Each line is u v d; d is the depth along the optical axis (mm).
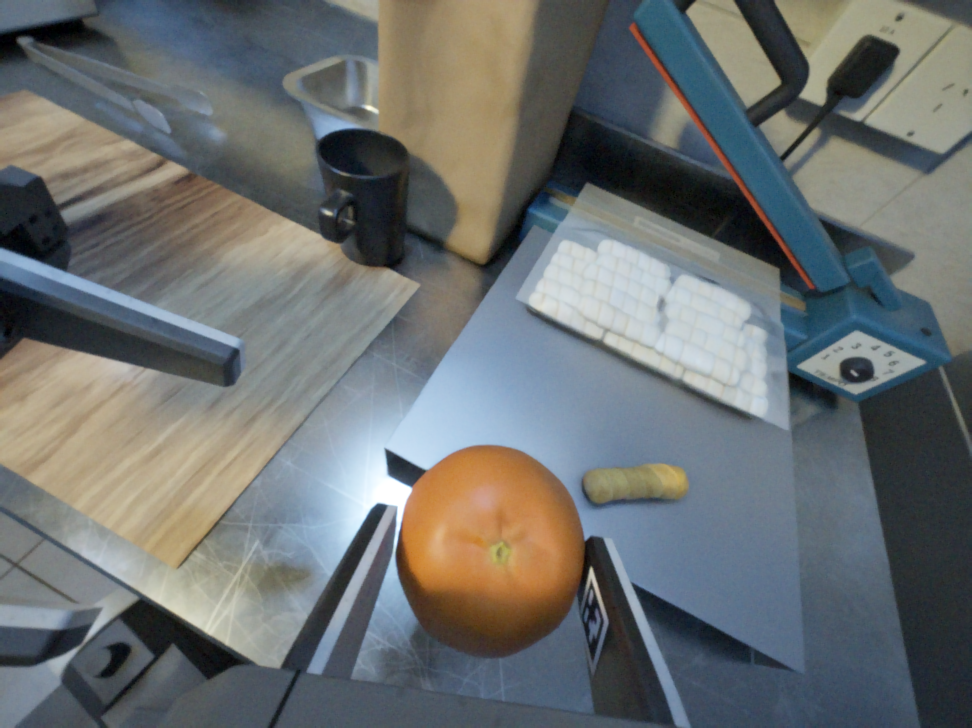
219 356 108
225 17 616
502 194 370
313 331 348
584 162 545
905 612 407
